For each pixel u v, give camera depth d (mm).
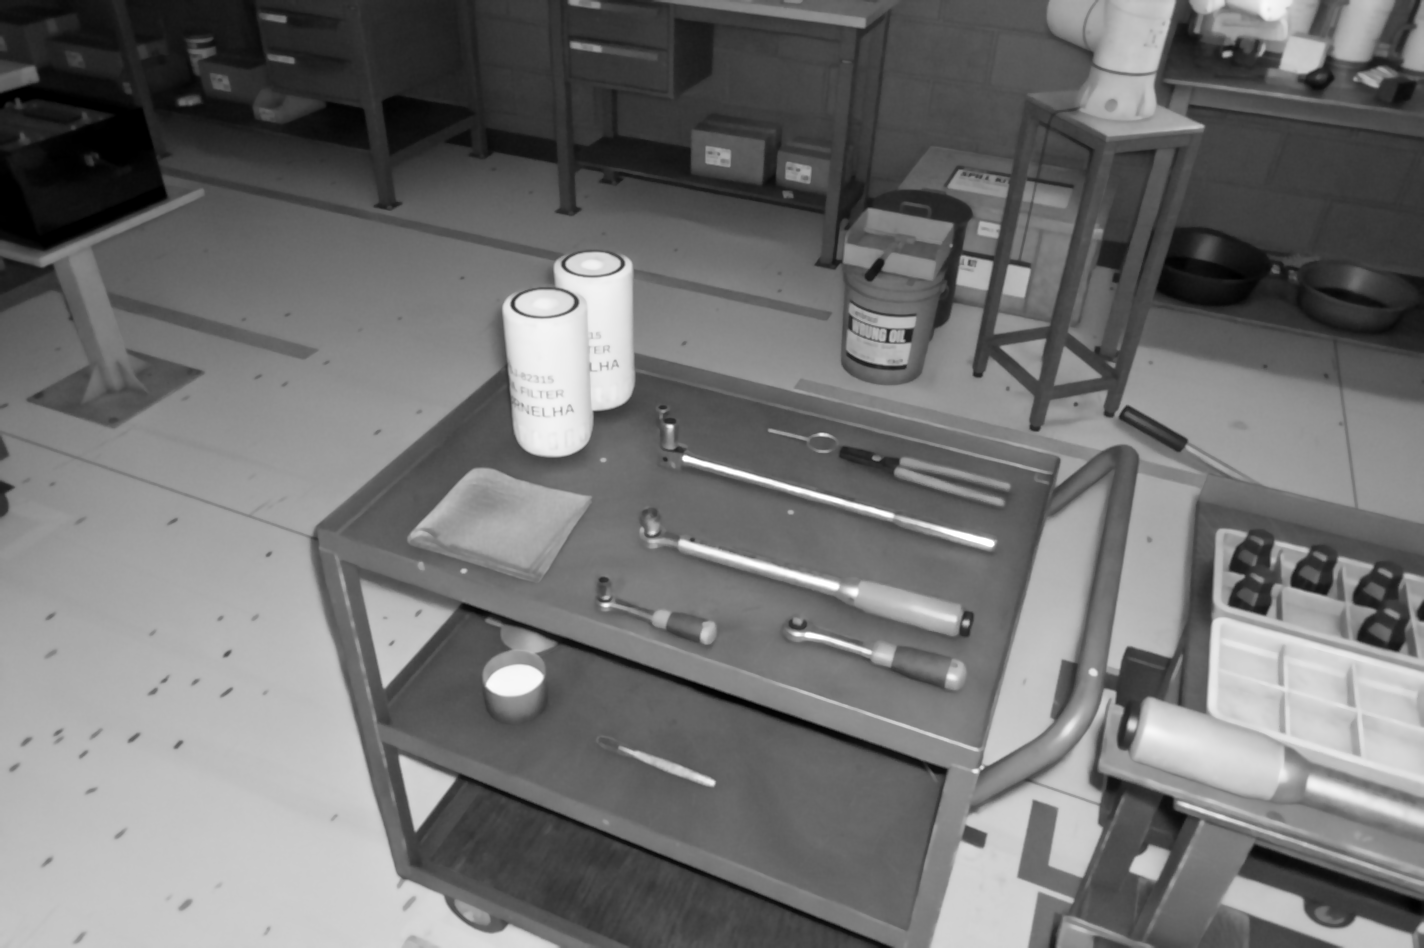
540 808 1767
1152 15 2529
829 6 3508
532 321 1302
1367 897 1734
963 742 1062
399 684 1525
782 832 1358
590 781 1413
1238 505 1307
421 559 1263
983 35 3758
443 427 1461
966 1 3721
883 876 1311
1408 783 952
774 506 1369
